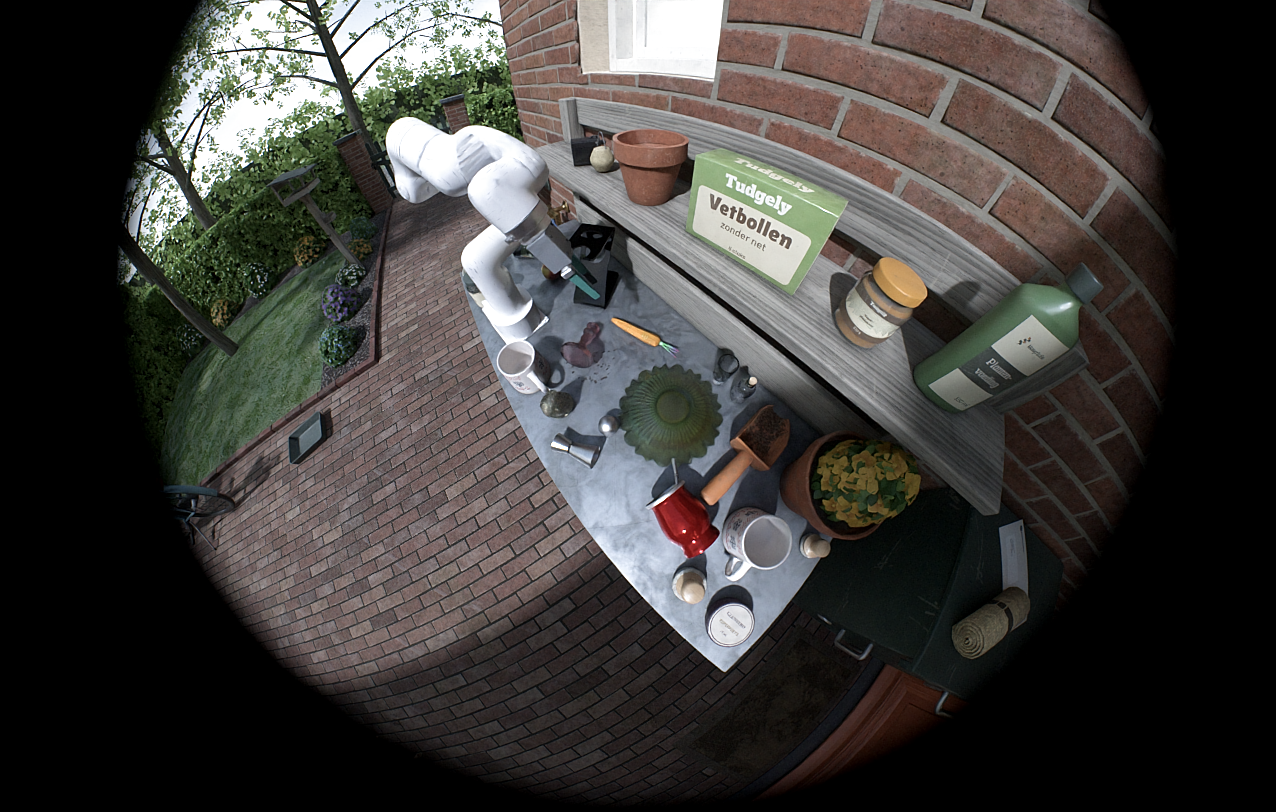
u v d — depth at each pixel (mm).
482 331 619
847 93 231
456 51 7543
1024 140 97
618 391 533
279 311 1411
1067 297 65
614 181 517
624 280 768
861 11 158
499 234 472
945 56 123
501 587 626
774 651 445
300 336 1277
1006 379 117
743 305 298
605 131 661
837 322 269
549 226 376
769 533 324
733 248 339
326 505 601
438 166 266
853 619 199
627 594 673
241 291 1350
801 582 258
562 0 475
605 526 347
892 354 240
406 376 1274
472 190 273
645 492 393
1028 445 140
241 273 1305
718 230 342
